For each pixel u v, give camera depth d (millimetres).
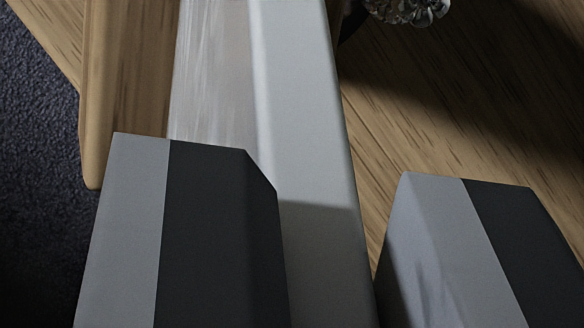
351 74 425
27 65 1190
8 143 1205
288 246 67
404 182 66
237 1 98
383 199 440
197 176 60
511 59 437
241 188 60
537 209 64
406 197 65
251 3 89
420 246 60
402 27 425
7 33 1178
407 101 432
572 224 460
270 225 59
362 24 421
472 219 61
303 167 73
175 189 58
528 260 58
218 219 56
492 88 438
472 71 435
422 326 58
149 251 52
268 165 73
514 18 434
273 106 78
